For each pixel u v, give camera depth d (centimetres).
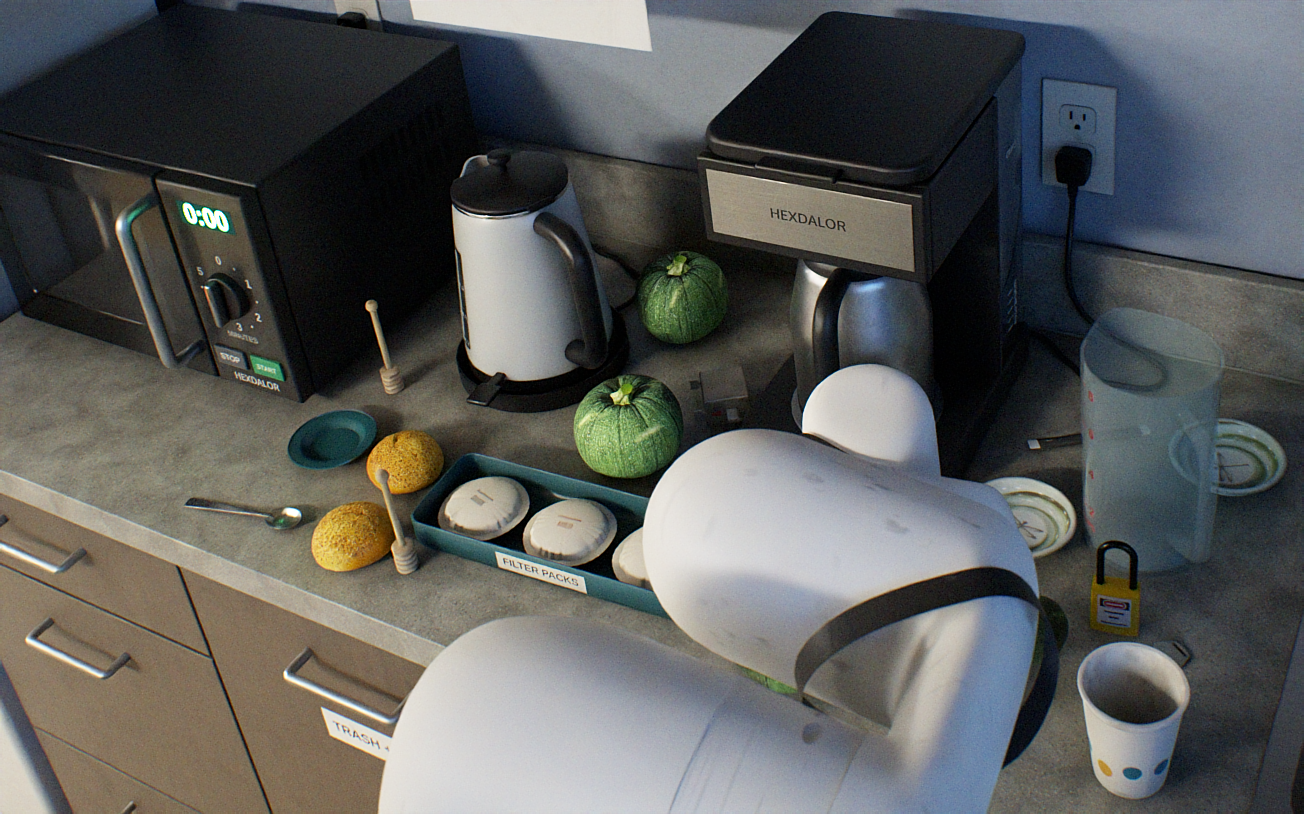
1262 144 132.2
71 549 156.4
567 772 42.7
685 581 52.3
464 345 157.0
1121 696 105.7
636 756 42.6
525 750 43.2
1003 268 149.5
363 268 157.4
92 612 161.6
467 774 43.5
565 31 136.4
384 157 157.5
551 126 176.3
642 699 43.9
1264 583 118.4
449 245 169.7
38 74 180.0
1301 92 128.2
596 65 168.0
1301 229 134.3
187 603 148.4
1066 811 103.0
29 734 194.0
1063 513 125.6
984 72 123.6
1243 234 137.4
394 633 126.5
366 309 158.8
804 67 128.6
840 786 41.8
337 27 173.7
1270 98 129.8
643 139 169.8
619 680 44.4
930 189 113.0
